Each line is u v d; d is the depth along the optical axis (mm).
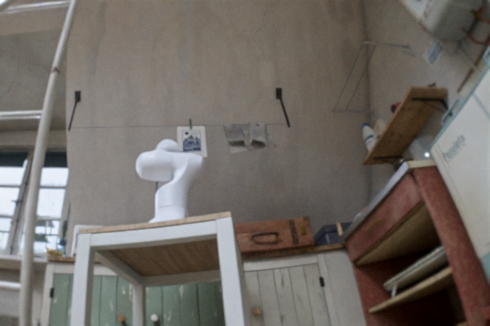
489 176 705
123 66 1977
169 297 1330
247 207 2061
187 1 2001
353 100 2113
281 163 2075
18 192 2290
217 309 1305
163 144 1369
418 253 1408
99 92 1967
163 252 974
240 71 2040
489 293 686
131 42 1978
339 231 1636
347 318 1273
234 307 661
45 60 2106
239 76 2040
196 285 1375
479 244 717
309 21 2075
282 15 2058
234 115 2042
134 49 1980
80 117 1959
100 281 1351
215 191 2041
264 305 1322
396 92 1808
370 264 1381
